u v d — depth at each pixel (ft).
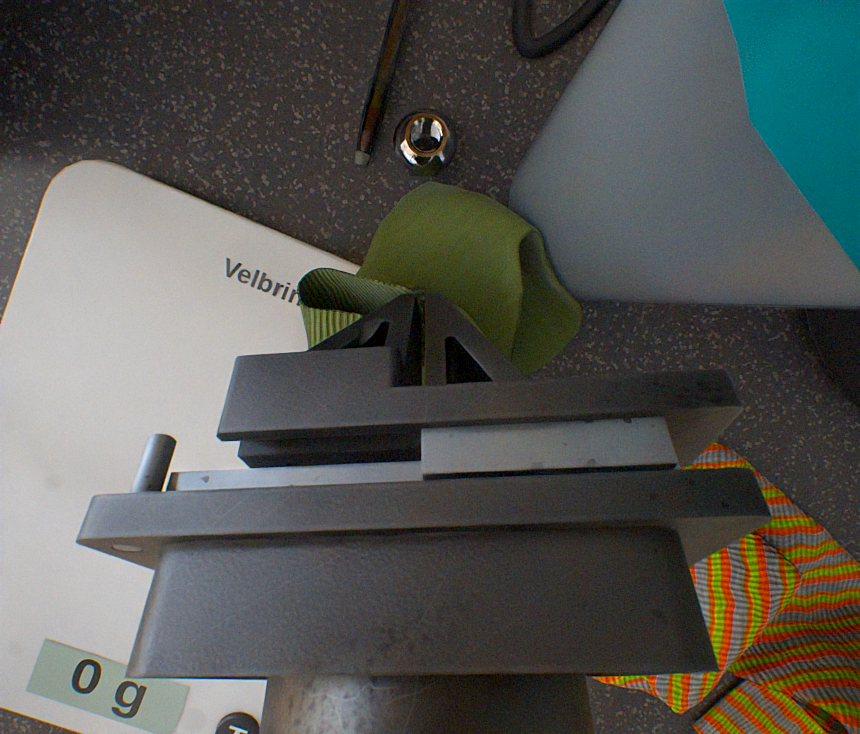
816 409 0.701
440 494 0.237
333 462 0.307
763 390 0.694
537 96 0.640
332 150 0.636
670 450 0.247
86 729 0.642
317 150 0.635
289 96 0.627
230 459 0.613
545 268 0.550
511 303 0.575
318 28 0.620
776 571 0.647
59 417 0.599
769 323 0.685
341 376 0.282
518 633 0.212
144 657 0.222
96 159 0.625
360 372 0.283
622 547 0.227
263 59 0.621
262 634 0.222
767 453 0.704
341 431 0.270
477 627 0.215
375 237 0.605
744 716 0.734
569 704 0.234
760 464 0.706
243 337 0.598
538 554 0.229
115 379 0.597
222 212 0.582
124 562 0.621
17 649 0.627
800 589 0.715
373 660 0.212
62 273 0.581
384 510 0.236
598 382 0.263
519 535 0.235
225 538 0.245
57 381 0.594
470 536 0.237
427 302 0.423
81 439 0.603
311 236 0.646
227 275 0.588
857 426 0.706
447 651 0.211
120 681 0.636
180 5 0.611
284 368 0.290
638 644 0.205
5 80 0.611
